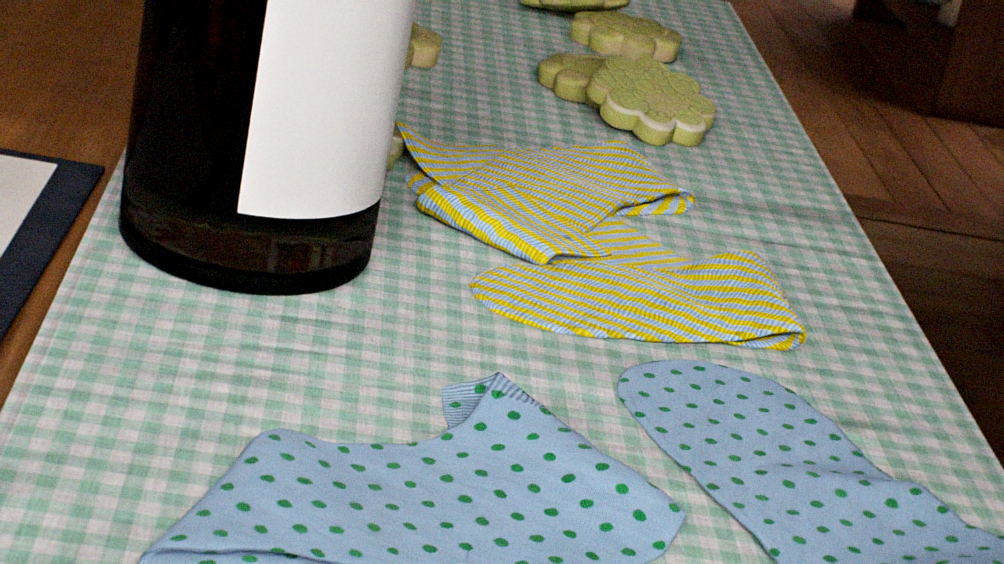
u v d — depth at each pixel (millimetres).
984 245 3423
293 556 610
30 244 802
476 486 673
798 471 727
